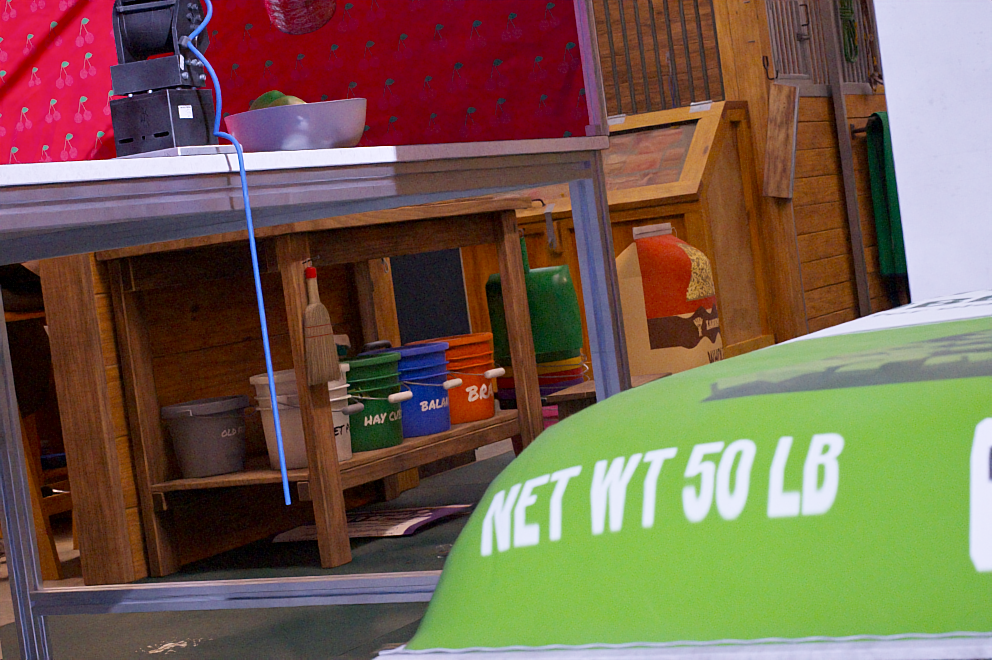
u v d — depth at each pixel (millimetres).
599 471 897
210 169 2327
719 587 840
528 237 9688
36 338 6108
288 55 3495
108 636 4575
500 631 878
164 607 3667
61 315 5357
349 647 4073
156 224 3594
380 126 3424
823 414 864
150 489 5383
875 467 828
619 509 878
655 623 844
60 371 5376
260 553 5595
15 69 3776
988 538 795
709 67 13766
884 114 10775
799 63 10349
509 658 854
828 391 878
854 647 787
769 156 9772
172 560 5432
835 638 801
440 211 5702
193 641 4371
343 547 5188
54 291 5360
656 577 856
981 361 866
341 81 3451
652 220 9393
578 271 9587
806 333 9968
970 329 1020
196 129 2362
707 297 6270
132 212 2215
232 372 5844
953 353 896
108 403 5353
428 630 901
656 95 13958
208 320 5769
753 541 841
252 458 5769
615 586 864
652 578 857
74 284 5328
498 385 6441
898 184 1729
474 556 908
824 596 816
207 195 2350
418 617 4305
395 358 5568
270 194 2441
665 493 869
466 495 6277
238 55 3543
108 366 5379
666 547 859
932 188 1716
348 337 6392
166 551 5414
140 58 2424
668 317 6164
